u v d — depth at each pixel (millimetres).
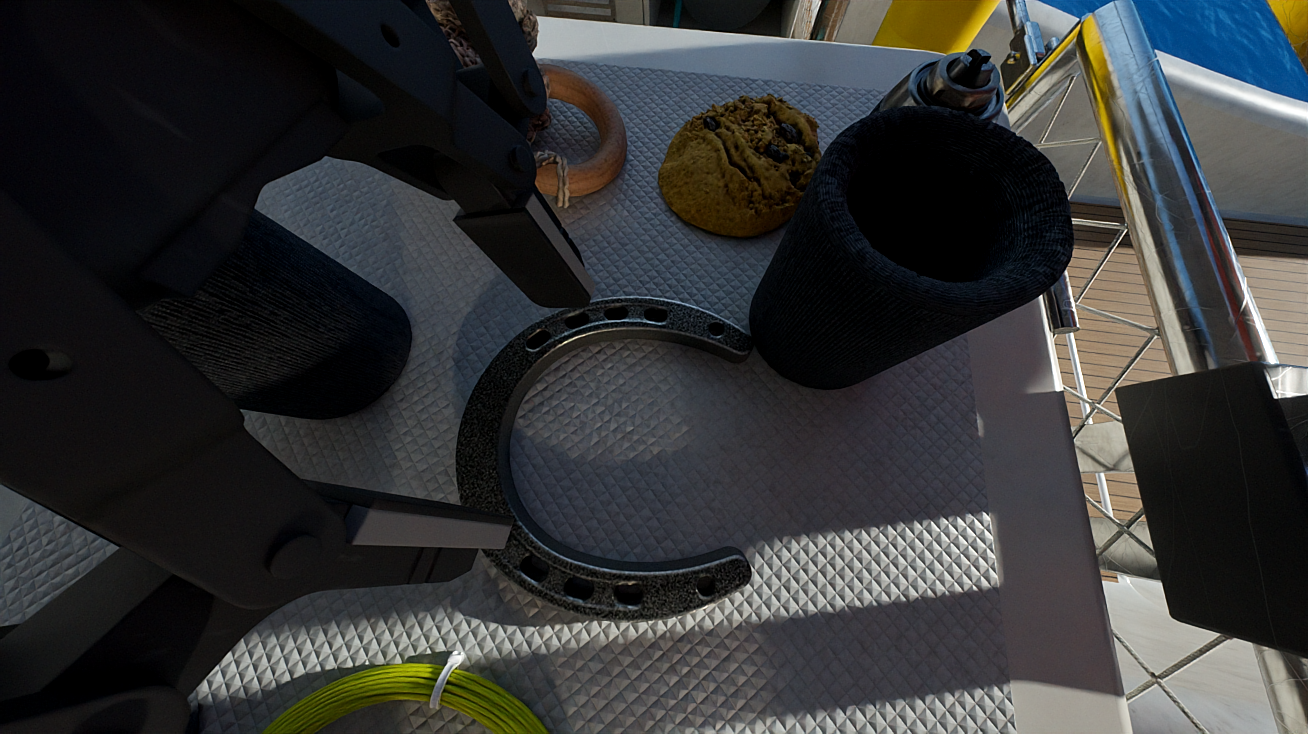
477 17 68
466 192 83
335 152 68
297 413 130
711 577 119
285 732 109
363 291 132
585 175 164
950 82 109
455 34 147
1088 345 1606
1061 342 1345
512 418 141
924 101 115
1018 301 75
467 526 72
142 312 77
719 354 149
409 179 78
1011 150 88
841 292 88
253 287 94
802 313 106
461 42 149
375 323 133
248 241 93
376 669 115
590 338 149
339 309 118
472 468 129
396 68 50
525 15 176
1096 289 1691
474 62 143
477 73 79
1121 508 1401
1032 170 86
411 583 65
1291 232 1784
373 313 133
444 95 57
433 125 59
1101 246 1763
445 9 144
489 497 126
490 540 77
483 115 70
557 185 162
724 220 165
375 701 110
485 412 135
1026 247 82
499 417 135
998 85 115
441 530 66
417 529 62
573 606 116
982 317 78
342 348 121
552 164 160
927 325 83
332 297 116
